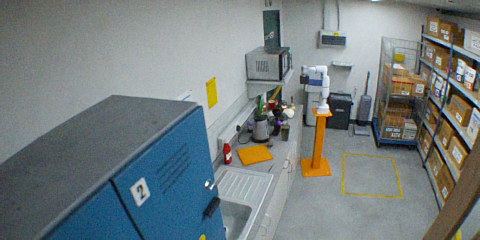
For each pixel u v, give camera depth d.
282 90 4.165
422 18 2.814
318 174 2.918
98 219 0.347
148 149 0.492
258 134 2.096
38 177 0.367
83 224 0.312
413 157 2.890
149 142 0.518
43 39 0.535
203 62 1.548
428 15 2.739
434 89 2.563
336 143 3.556
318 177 2.881
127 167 0.431
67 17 0.609
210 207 0.770
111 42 0.829
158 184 0.525
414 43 3.051
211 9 1.562
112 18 0.810
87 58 0.730
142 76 1.032
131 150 0.475
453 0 1.126
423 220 1.829
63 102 0.649
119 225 0.398
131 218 0.439
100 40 0.774
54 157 0.445
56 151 0.471
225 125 1.962
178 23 1.238
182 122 0.609
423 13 2.770
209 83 1.652
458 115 1.837
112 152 0.469
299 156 3.105
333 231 2.058
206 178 0.759
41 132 0.565
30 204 0.287
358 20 3.321
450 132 1.997
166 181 0.552
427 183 2.326
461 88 1.725
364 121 3.745
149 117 0.630
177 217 0.604
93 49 0.750
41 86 0.556
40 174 0.377
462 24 2.030
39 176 0.370
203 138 0.721
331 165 3.071
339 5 3.310
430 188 2.228
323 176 2.885
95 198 0.346
